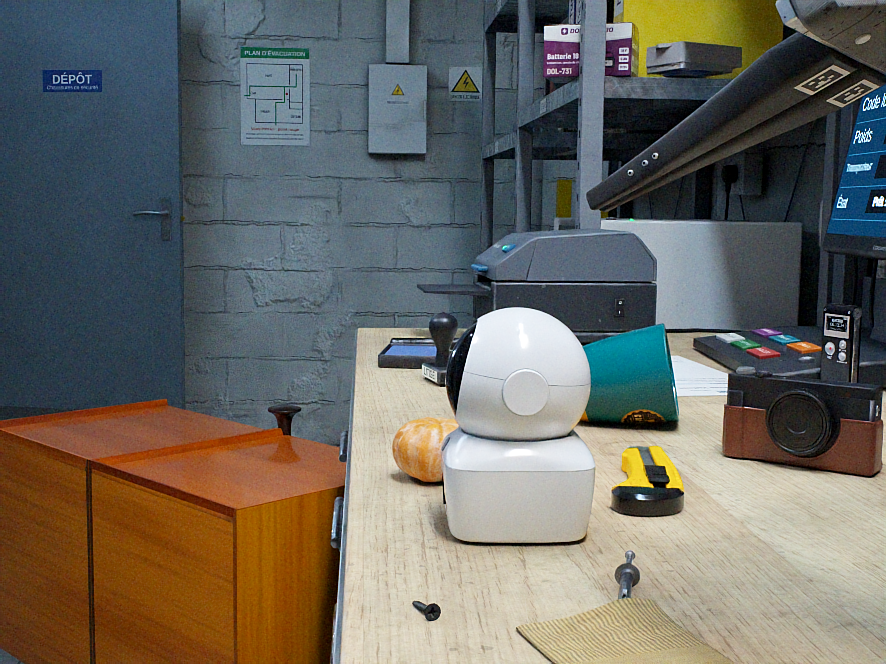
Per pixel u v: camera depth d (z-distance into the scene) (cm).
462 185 495.7
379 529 66.1
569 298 152.9
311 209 492.0
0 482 229.2
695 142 47.4
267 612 177.0
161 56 456.1
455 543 63.6
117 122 461.6
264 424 501.0
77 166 466.0
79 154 465.3
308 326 497.6
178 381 470.1
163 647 188.8
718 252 185.4
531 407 61.7
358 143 490.3
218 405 498.5
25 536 222.8
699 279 185.7
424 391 115.1
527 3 246.6
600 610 51.7
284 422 232.6
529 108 232.9
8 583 229.9
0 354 479.7
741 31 194.5
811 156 198.0
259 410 500.1
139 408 259.9
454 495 62.8
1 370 480.5
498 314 64.6
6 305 476.9
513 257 151.4
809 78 43.4
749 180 219.1
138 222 465.0
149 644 191.9
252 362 497.5
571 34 179.7
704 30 193.9
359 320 499.0
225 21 480.4
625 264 153.5
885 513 71.1
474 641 49.3
